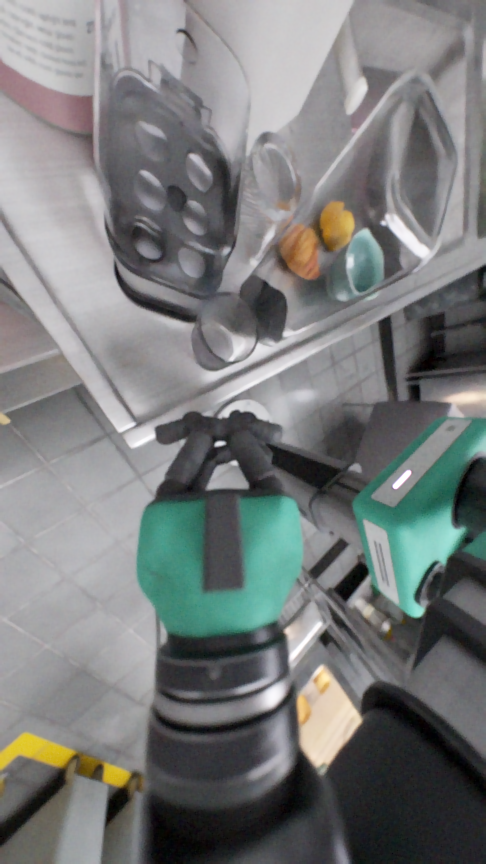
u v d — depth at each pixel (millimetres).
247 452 119
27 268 196
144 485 1107
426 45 451
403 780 67
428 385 1938
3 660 953
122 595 1157
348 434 1849
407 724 81
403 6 371
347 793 71
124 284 237
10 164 194
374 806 65
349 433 1853
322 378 1578
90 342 245
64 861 906
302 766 62
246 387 329
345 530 586
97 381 237
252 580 75
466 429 360
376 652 667
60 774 1174
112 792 1358
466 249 610
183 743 53
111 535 1075
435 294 1669
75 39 158
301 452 945
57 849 917
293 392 1470
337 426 1759
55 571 987
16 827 1113
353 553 2263
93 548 1046
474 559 143
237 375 340
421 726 80
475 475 311
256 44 180
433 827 58
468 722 80
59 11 145
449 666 98
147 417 288
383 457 1289
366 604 1953
